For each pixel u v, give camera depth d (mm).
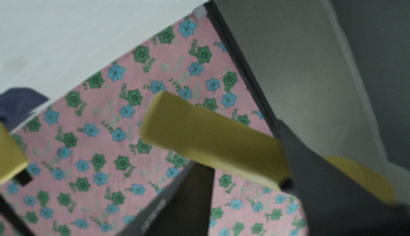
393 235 55
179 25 624
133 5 333
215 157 120
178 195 116
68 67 421
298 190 76
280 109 1418
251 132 127
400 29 924
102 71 624
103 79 630
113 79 634
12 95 346
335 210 62
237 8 1237
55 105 627
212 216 789
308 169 82
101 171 695
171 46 634
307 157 89
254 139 124
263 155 123
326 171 77
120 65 628
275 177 127
